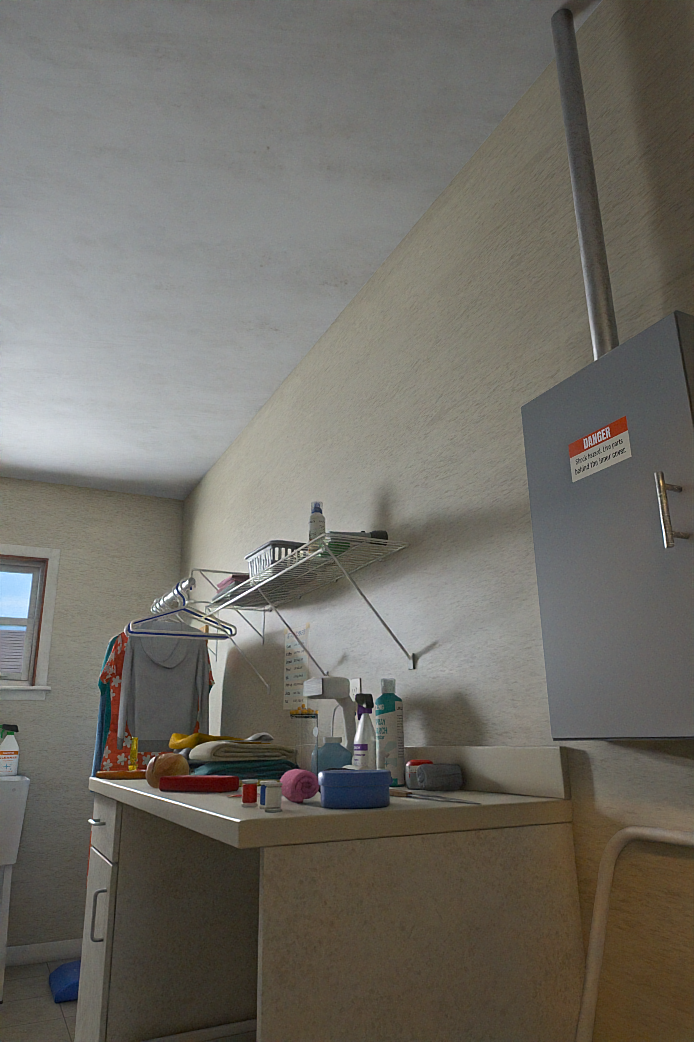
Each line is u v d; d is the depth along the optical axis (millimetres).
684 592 1006
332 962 1024
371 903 1072
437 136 1784
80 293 2384
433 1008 1071
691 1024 1027
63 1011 2824
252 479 3212
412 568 1871
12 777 3515
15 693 3726
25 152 1813
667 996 1066
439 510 1787
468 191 1840
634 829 1125
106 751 2884
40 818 3632
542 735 1367
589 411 1215
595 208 1329
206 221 2063
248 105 1689
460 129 1764
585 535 1190
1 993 2925
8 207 1998
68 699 3837
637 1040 1103
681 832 1054
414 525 1888
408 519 1920
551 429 1297
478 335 1722
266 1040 959
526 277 1579
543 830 1240
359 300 2380
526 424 1363
